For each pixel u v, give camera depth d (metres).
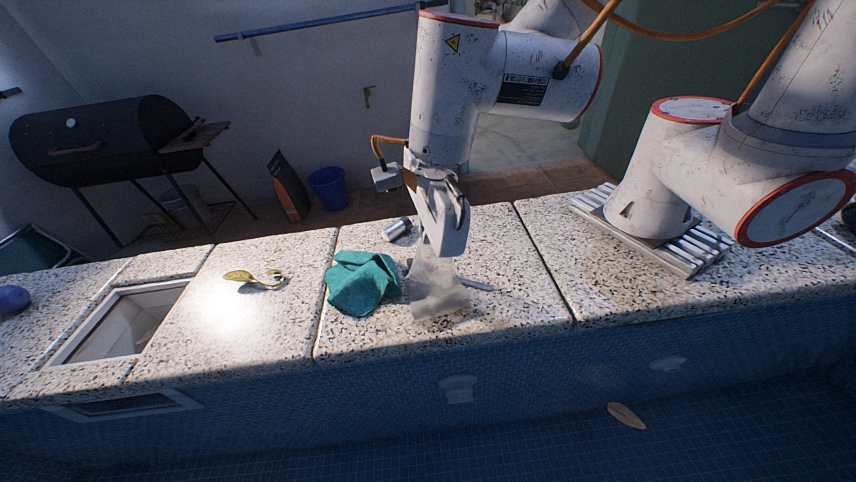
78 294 0.684
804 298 0.499
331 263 0.678
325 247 0.703
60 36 1.655
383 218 2.121
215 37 1.621
